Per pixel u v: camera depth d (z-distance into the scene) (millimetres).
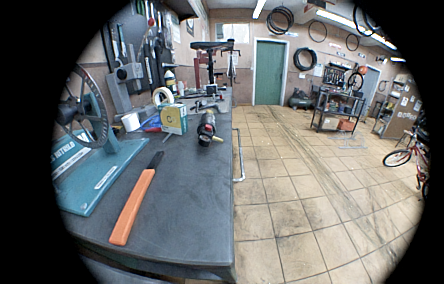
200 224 134
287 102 4076
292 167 1582
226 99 667
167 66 860
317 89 3453
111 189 162
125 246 99
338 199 1140
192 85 1788
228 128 347
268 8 2283
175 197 163
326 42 2823
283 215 1052
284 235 902
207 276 468
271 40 2897
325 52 3019
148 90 763
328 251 747
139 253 97
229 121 390
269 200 1191
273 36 2829
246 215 1065
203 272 482
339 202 1108
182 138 303
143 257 100
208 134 254
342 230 866
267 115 3254
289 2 1879
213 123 288
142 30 528
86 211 113
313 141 2160
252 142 2090
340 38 2684
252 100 4008
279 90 3970
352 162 1653
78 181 154
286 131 2464
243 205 1150
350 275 569
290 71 3457
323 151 1896
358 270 579
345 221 930
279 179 1417
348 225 892
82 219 109
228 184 186
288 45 2970
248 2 2053
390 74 3134
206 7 2040
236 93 3846
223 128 347
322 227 920
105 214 125
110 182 166
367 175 1401
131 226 118
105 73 386
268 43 3066
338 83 3594
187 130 332
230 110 491
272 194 1249
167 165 218
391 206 952
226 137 304
